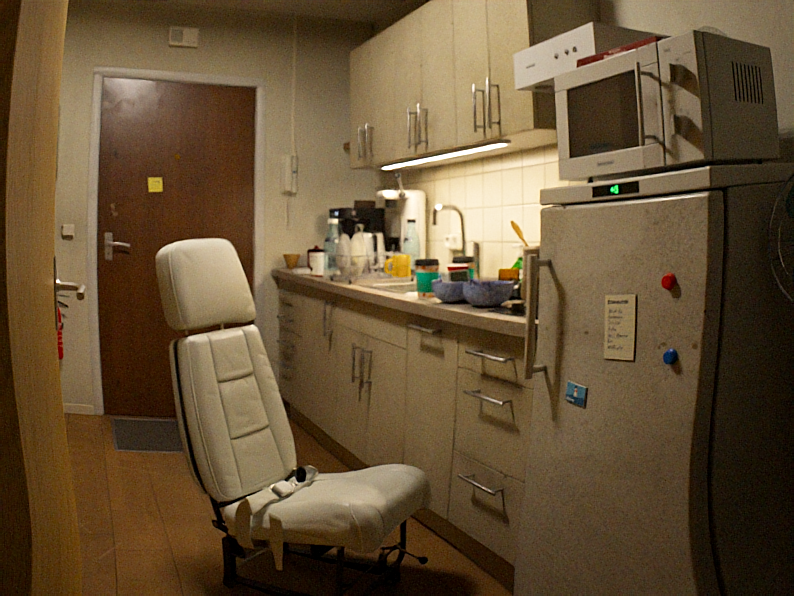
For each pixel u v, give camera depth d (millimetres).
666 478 987
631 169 1302
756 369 1029
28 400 395
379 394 2368
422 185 3454
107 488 2207
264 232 3809
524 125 2115
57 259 3398
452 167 3178
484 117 2349
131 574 1540
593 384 1258
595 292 1313
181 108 3802
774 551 964
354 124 3522
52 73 899
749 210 1077
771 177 1119
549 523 1270
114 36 3733
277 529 1385
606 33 1732
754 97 1209
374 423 2379
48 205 962
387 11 4042
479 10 2427
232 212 3786
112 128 3653
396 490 1509
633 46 1388
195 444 1608
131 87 3730
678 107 1189
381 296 2347
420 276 2236
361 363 2450
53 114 1047
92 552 1638
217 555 1730
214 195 3771
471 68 2457
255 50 3990
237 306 1963
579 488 1208
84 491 2129
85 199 3515
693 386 985
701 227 1052
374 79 3314
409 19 2985
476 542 1689
